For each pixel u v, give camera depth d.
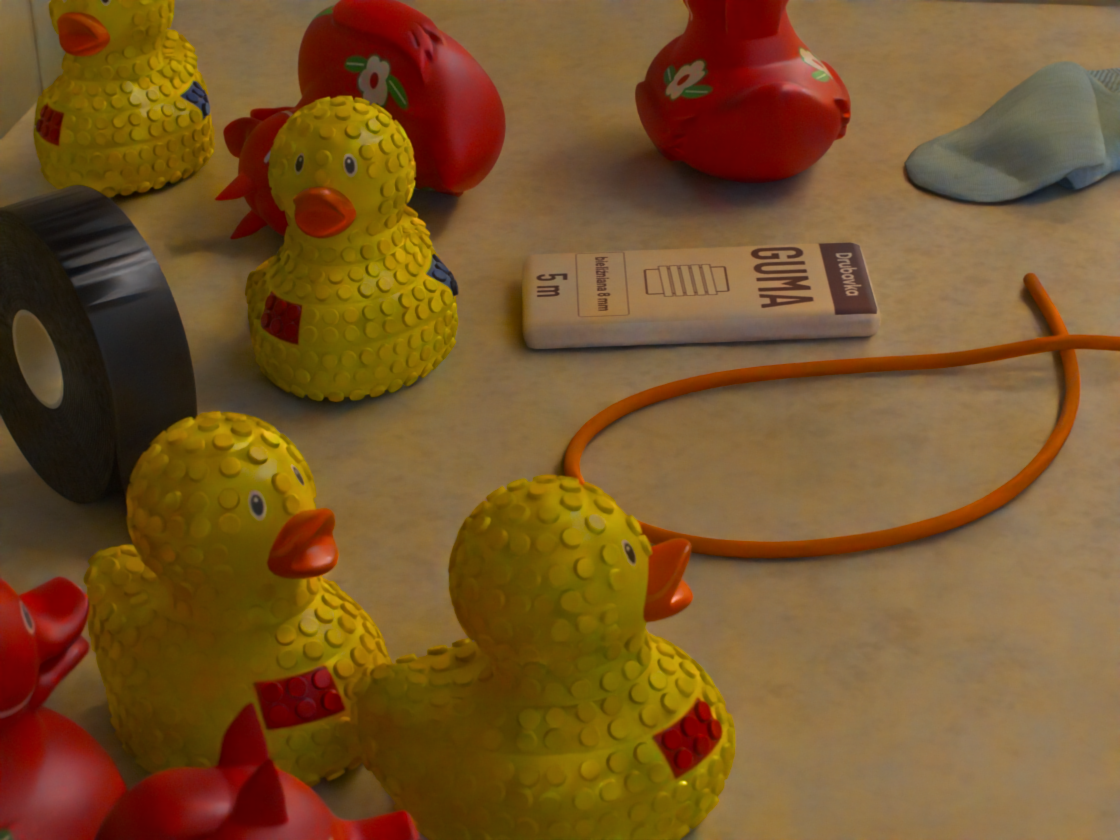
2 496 0.735
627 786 0.564
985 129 0.926
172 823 0.454
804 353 0.795
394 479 0.736
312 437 0.759
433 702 0.576
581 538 0.552
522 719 0.565
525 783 0.561
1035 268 0.842
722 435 0.751
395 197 0.767
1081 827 0.584
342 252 0.765
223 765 0.470
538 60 1.026
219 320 0.830
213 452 0.586
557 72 1.013
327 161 0.753
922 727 0.621
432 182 0.885
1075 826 0.585
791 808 0.595
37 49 1.064
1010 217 0.877
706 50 0.896
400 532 0.710
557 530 0.553
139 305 0.688
